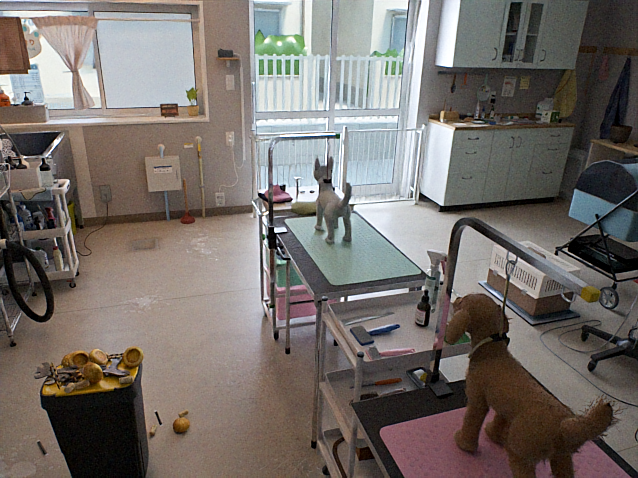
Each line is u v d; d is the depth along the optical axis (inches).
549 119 186.47
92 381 63.20
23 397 87.68
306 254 76.33
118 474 69.46
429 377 52.32
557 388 93.89
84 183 158.68
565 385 94.75
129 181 162.85
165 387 91.58
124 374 64.51
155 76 159.43
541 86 196.78
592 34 194.11
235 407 87.26
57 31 140.50
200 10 148.02
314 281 68.22
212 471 74.28
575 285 31.87
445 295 47.86
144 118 159.72
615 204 118.42
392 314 63.53
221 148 167.79
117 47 152.59
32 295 120.83
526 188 192.35
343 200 75.45
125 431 66.34
